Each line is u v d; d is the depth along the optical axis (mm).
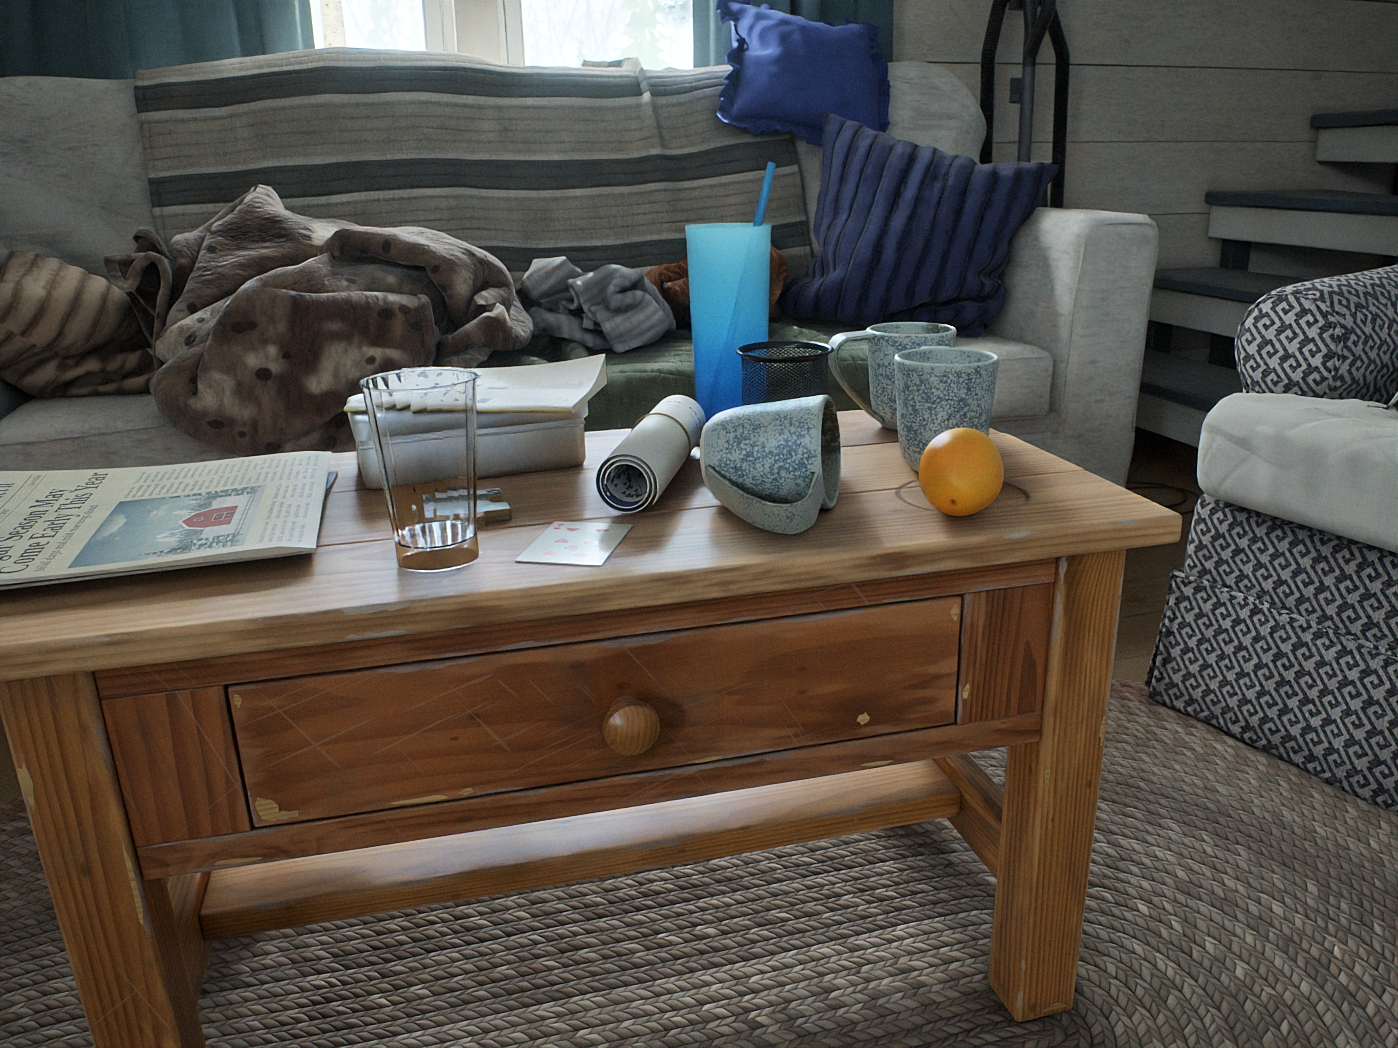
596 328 1863
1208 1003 1006
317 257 1610
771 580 764
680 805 1080
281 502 857
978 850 1068
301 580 747
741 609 794
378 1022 1017
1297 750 1385
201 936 937
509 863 996
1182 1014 994
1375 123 2769
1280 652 1392
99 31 2137
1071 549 818
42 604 715
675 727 810
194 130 2000
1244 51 3002
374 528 852
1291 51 3043
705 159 2260
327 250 1648
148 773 723
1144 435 3068
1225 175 3104
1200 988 1027
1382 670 1275
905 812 1082
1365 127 2858
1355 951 1065
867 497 896
